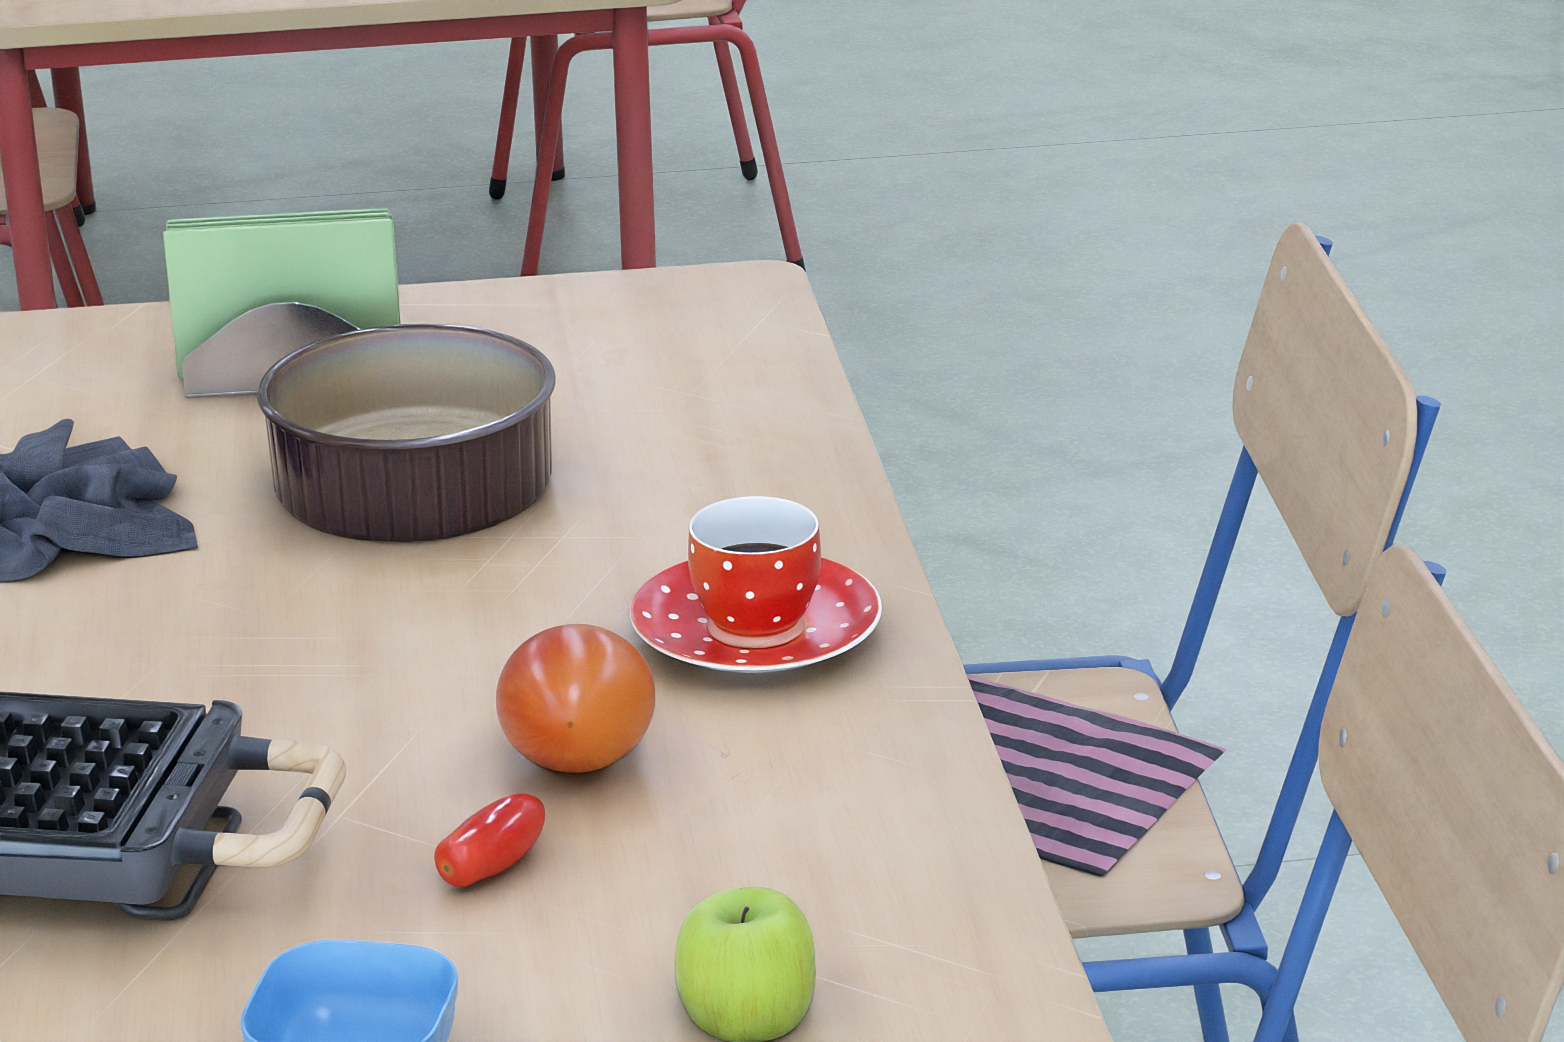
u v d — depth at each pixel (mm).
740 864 1869
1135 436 4153
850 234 4769
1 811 1818
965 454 4115
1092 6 5675
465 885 1842
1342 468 2322
